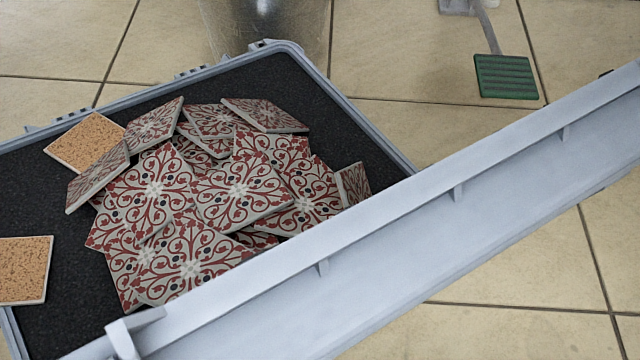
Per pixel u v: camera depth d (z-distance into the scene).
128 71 1.104
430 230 0.255
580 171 0.288
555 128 0.279
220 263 0.532
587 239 0.905
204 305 0.209
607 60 1.192
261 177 0.610
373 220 0.238
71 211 0.649
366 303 0.236
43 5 1.226
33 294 0.616
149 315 0.197
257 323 0.222
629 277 0.859
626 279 0.857
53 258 0.661
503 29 1.245
